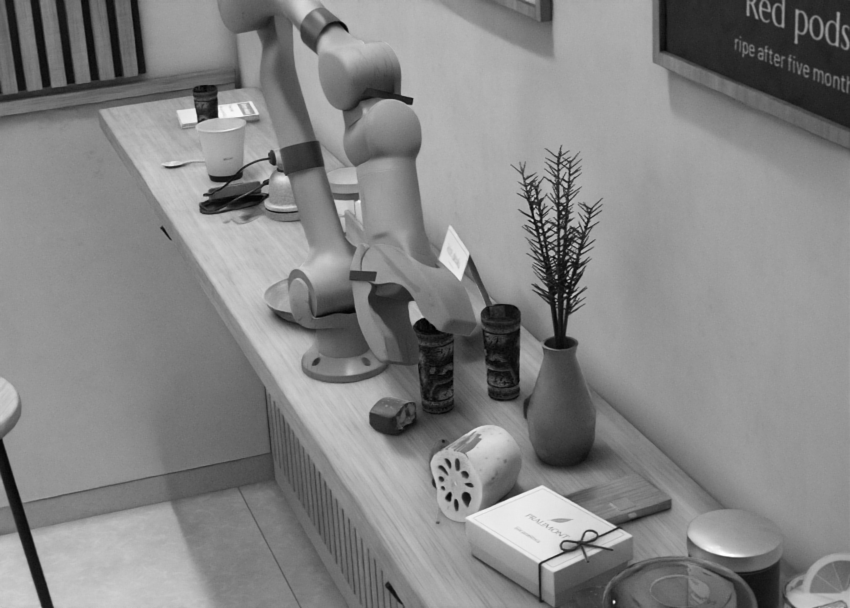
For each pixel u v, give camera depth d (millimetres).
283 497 3645
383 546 1539
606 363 1776
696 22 1432
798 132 1315
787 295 1375
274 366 1943
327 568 3335
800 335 1366
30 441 3524
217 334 3565
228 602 3254
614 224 1693
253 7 1844
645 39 1552
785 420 1415
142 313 3500
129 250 3444
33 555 2779
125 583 3353
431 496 1615
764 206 1387
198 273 2318
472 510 1551
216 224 2455
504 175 1983
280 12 1819
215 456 3662
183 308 3523
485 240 2089
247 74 3322
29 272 3398
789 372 1394
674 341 1602
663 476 1616
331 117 2732
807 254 1333
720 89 1399
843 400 1317
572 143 1764
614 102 1643
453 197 2184
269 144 2839
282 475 3635
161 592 3310
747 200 1414
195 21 3337
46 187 3349
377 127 1691
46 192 3352
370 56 1715
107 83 3328
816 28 1249
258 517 3568
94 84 3321
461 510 1560
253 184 2529
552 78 1787
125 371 3533
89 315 3467
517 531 1462
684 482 1602
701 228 1506
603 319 1763
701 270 1520
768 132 1360
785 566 1445
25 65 3239
